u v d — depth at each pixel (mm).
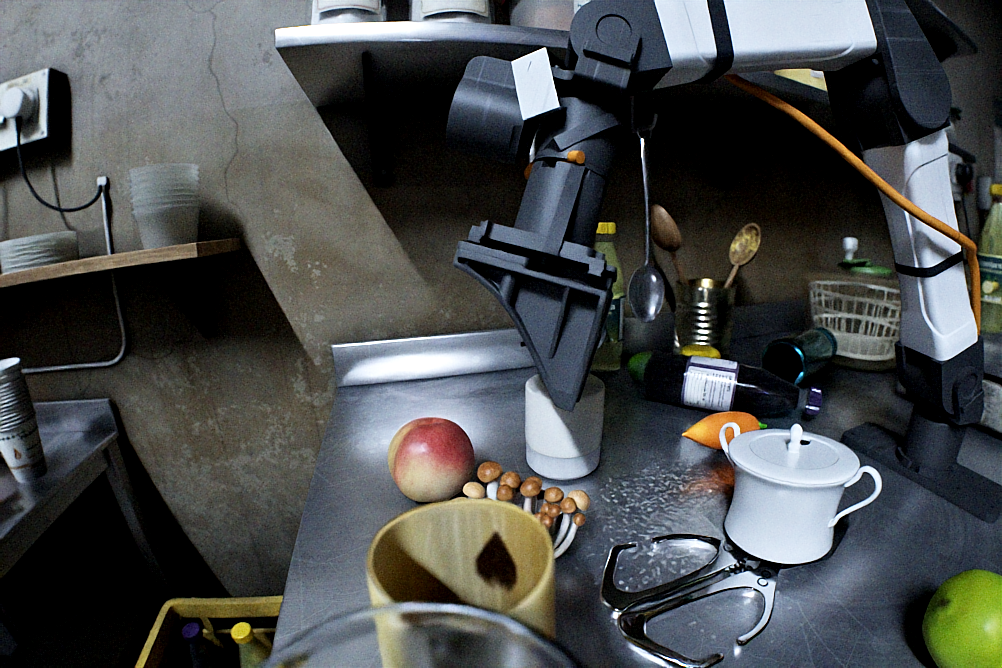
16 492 377
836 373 589
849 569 229
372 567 143
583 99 263
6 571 292
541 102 257
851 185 828
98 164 504
